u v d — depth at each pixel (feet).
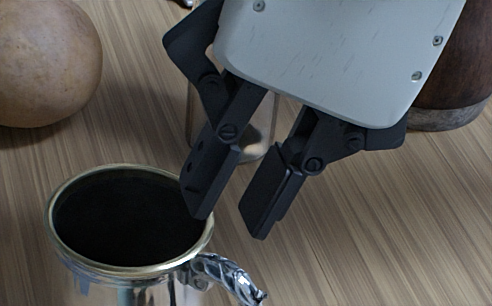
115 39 2.900
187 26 1.555
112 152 2.556
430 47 1.599
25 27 2.354
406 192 2.561
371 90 1.615
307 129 1.742
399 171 2.616
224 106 1.620
